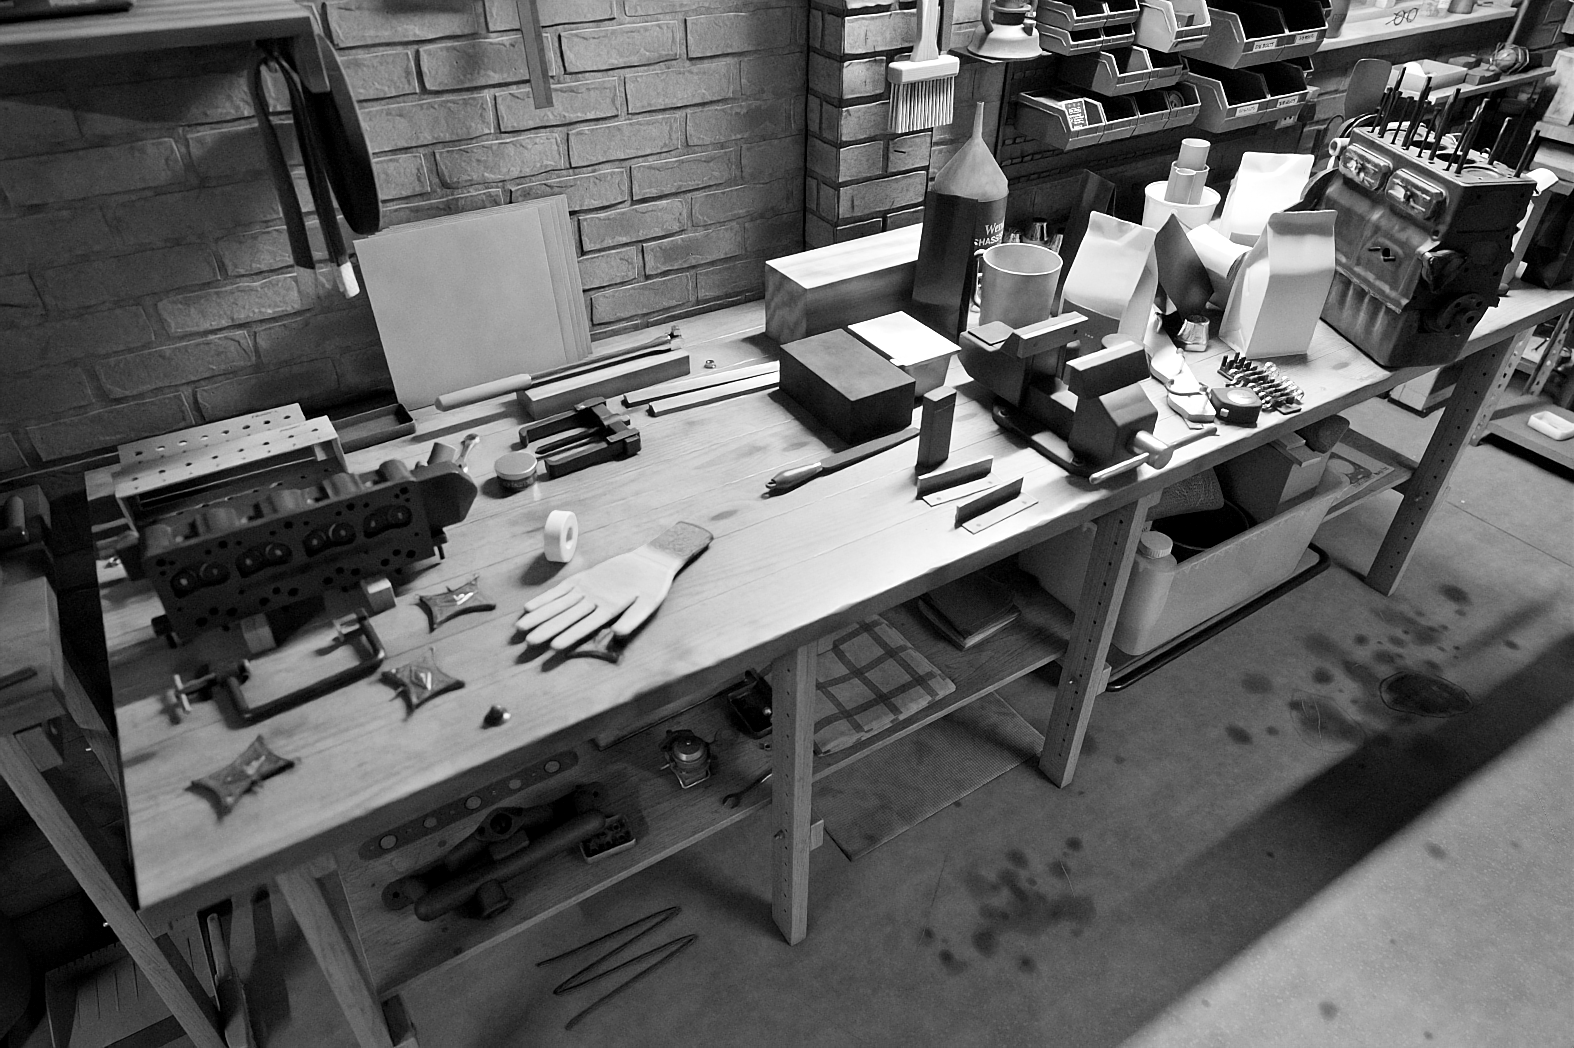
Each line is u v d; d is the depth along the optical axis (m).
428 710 1.186
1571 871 2.043
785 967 1.860
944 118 1.906
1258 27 2.301
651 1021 1.778
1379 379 1.860
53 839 1.331
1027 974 1.855
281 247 1.557
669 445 1.647
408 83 1.533
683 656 1.262
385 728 1.164
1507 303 2.124
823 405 1.682
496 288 1.716
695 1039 1.754
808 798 1.648
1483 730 2.339
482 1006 1.795
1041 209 2.412
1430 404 3.452
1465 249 1.733
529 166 1.699
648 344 1.796
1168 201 2.218
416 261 1.631
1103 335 1.822
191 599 1.204
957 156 2.021
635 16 1.665
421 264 1.636
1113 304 1.783
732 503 1.522
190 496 1.509
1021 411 1.716
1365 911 1.966
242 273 1.546
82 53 1.090
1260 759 2.263
